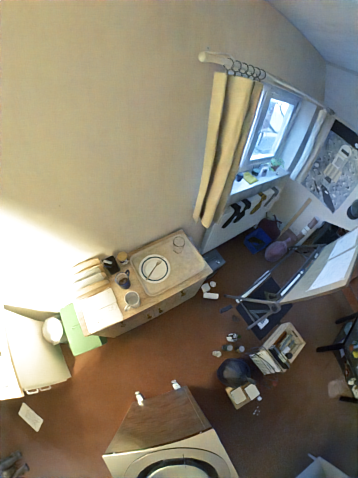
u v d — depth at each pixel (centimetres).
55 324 110.6
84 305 89.5
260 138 111.7
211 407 101.6
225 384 104.9
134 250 113.8
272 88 74.1
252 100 44.1
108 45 26.4
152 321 149.6
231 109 47.9
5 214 47.7
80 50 24.1
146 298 95.6
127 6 17.1
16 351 68.1
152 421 56.8
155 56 34.9
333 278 71.5
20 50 14.8
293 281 119.9
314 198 150.9
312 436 57.3
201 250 165.5
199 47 35.7
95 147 52.3
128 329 131.1
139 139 58.8
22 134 33.8
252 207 150.9
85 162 54.5
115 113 46.2
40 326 113.9
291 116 110.1
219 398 106.6
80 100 37.0
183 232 123.9
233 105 46.2
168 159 73.6
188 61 39.8
